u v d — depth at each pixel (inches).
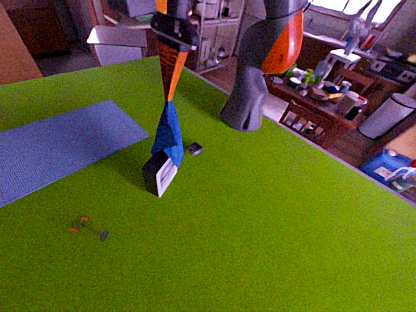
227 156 30.22
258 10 127.61
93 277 17.01
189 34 11.40
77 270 17.17
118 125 31.10
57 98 33.59
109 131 29.83
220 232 21.61
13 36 59.37
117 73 43.07
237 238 21.44
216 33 126.95
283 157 32.15
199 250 19.94
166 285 17.44
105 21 76.27
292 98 64.22
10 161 23.55
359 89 115.25
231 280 18.52
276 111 107.74
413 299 19.91
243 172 28.41
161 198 23.38
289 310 17.58
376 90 109.98
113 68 44.40
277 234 22.51
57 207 20.71
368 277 20.74
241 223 22.76
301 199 26.63
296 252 21.39
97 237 19.29
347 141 97.90
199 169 27.49
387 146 77.27
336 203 27.11
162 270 18.20
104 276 17.18
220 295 17.55
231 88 118.70
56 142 26.70
